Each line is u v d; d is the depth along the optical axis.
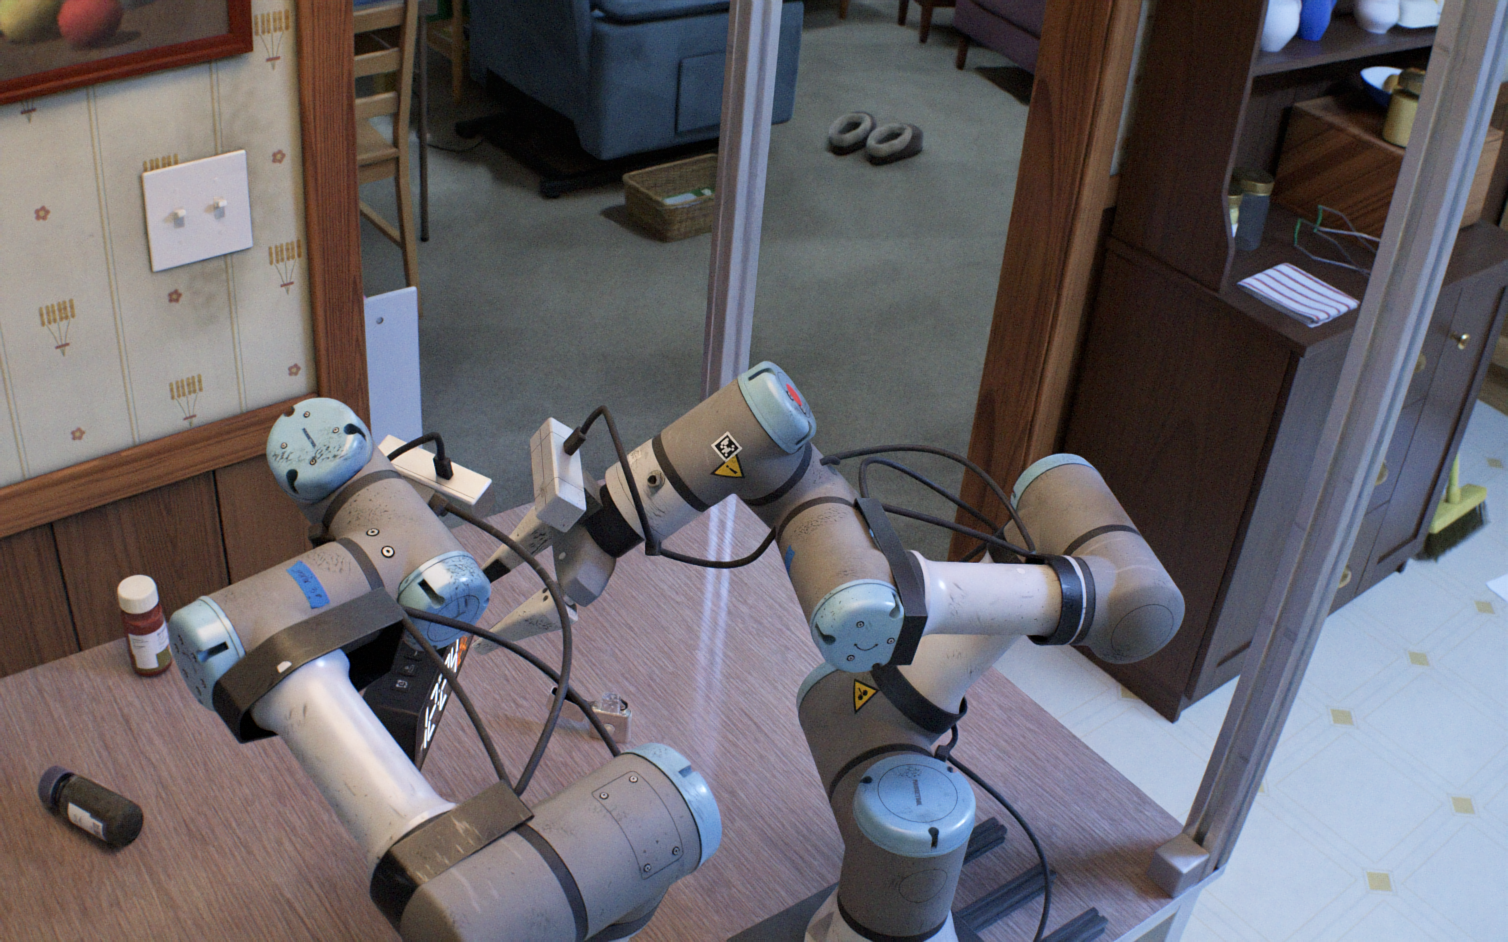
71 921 1.184
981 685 1.549
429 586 0.864
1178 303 2.478
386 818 0.751
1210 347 2.449
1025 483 1.152
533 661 0.879
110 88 1.397
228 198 1.538
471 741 1.422
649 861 0.772
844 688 1.195
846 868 1.127
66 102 1.374
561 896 0.737
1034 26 5.209
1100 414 2.698
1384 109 2.708
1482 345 2.851
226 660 0.788
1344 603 3.097
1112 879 1.337
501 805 0.761
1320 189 2.669
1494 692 2.894
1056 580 1.032
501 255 4.125
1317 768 2.683
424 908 0.712
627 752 0.818
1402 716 2.818
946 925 1.153
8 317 1.443
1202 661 2.661
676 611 1.610
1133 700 2.813
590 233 4.280
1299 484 2.564
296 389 1.719
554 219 4.340
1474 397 2.939
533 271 4.059
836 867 1.330
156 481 1.642
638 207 4.301
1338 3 2.636
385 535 0.868
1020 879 1.305
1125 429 2.659
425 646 0.826
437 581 0.856
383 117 4.916
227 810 1.314
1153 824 1.398
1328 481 1.119
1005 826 1.385
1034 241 2.568
